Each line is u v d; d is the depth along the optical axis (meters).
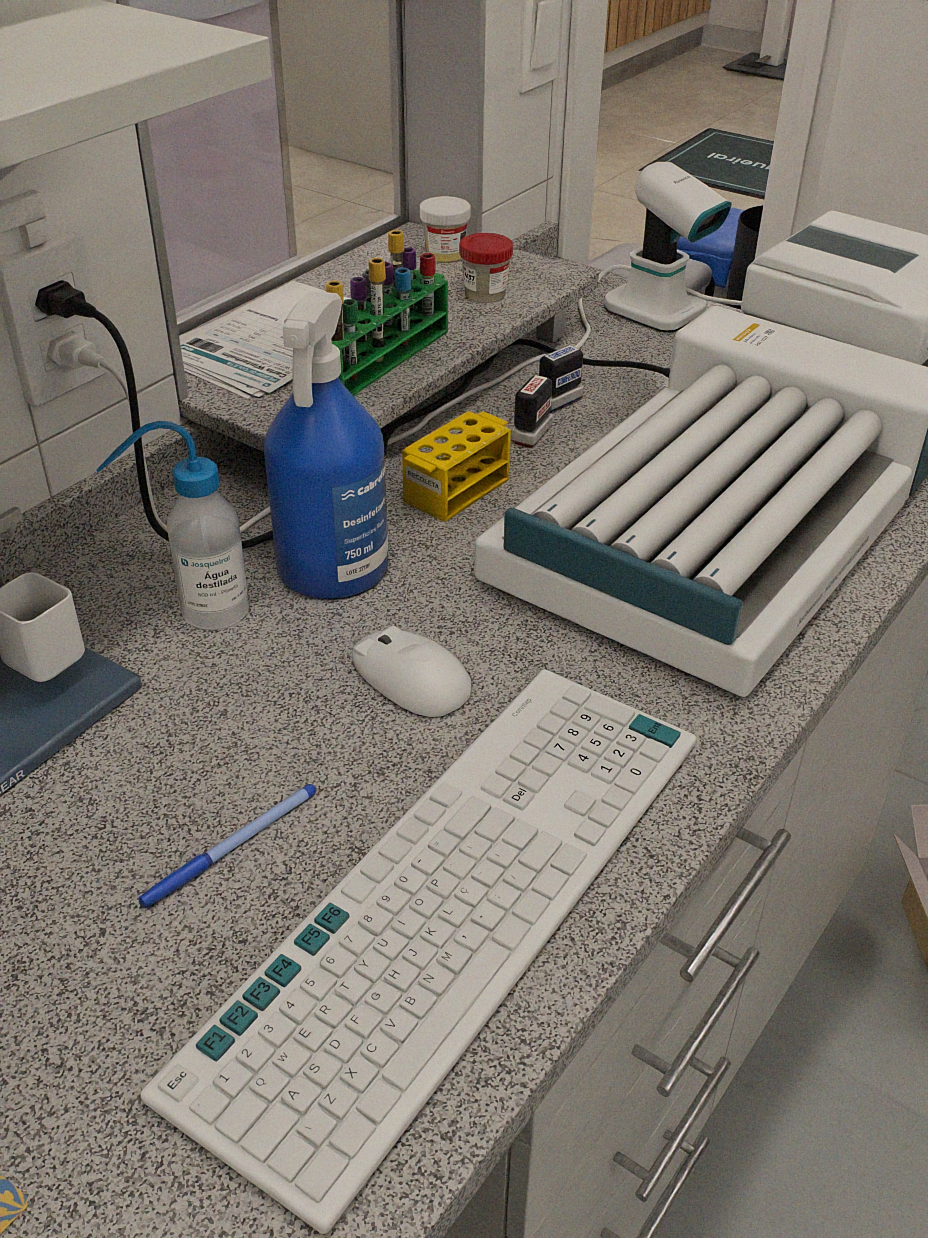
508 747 0.907
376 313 1.199
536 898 0.796
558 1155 0.957
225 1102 0.686
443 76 1.399
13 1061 0.723
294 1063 0.705
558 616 1.046
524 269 1.427
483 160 1.443
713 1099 1.526
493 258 1.317
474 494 1.183
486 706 0.960
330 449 0.975
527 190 1.545
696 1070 1.332
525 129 1.489
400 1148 0.684
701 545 0.971
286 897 0.817
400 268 1.218
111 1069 0.720
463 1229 1.032
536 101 1.485
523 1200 0.935
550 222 1.602
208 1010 0.751
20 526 1.066
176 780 0.898
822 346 1.194
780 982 1.606
